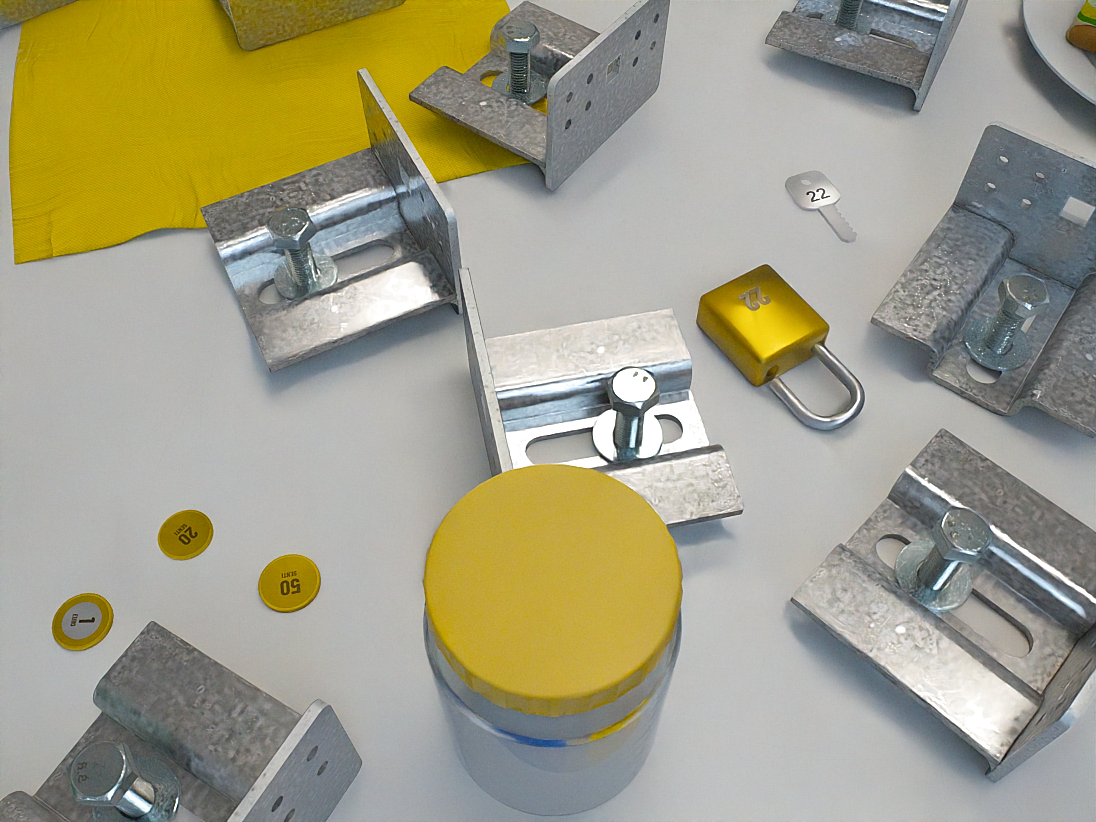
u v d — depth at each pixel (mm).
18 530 411
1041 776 354
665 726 365
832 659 379
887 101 561
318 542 408
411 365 458
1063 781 353
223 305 479
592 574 273
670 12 608
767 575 399
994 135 449
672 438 435
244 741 343
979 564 396
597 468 405
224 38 595
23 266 494
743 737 363
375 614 390
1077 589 373
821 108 557
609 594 269
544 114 525
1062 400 422
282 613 391
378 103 450
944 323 445
